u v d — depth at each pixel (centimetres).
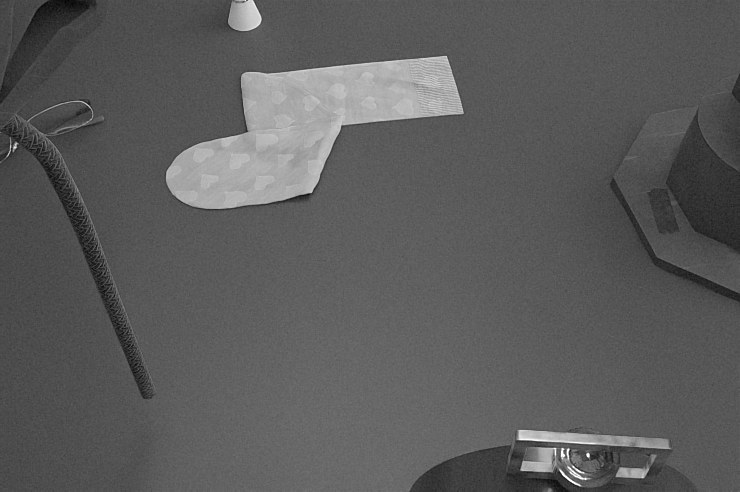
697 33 87.2
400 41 86.5
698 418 62.2
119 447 61.1
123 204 74.3
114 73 84.0
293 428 61.9
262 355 65.5
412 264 70.4
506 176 75.9
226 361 65.2
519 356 65.3
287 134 77.9
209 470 60.1
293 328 66.9
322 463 60.4
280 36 87.1
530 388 63.7
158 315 67.6
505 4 89.9
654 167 75.2
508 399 63.2
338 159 77.2
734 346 65.7
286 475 59.8
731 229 68.9
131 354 55.4
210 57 85.3
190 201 74.1
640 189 73.7
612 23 88.1
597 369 64.6
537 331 66.6
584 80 83.1
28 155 77.7
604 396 63.3
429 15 88.9
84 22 35.8
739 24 88.1
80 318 67.5
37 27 36.0
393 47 86.0
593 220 73.0
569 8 89.5
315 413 62.6
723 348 65.6
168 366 64.9
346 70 83.7
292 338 66.3
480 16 88.8
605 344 65.9
